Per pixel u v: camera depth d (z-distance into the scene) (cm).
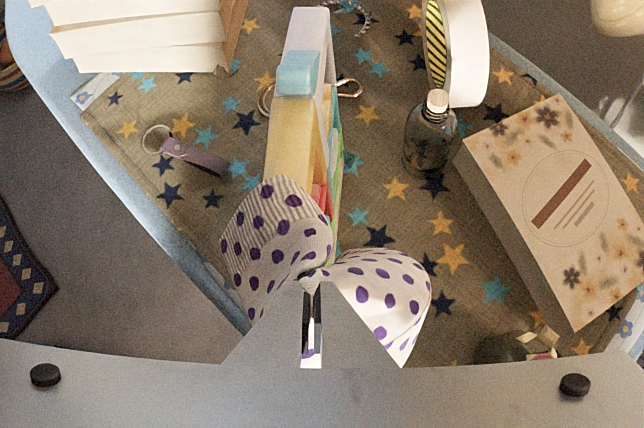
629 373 8.0
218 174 44.2
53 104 49.6
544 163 38.3
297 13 27.1
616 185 37.2
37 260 136.9
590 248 35.6
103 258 136.7
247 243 23.2
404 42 48.1
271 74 47.9
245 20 50.5
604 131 43.5
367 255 23.0
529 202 37.3
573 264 35.3
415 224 41.7
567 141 38.8
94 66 49.3
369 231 41.8
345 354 12.8
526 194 37.5
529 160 38.4
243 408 7.6
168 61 47.7
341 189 43.2
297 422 7.3
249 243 23.1
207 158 43.4
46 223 142.0
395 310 19.9
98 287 133.8
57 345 126.2
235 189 44.0
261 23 50.3
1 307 132.9
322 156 28.1
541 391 7.8
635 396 7.3
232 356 12.5
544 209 37.0
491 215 40.5
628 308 37.4
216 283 41.5
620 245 35.5
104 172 46.2
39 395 7.2
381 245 41.3
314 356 19.3
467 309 38.9
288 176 23.1
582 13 56.2
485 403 7.7
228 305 40.8
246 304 23.2
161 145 46.1
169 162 45.4
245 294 23.3
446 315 38.9
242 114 46.6
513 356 27.8
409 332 20.6
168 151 45.0
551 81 45.8
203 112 47.0
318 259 19.9
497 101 45.1
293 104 23.6
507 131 39.4
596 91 64.7
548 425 6.9
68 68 51.1
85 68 49.7
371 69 47.2
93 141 47.3
